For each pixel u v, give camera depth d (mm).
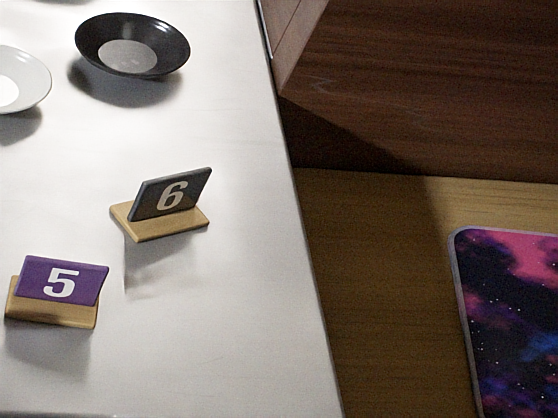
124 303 1091
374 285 1304
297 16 1263
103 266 1033
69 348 1050
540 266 1362
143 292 1102
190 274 1125
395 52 1260
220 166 1212
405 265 1330
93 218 1141
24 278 1041
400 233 1356
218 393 1054
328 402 1071
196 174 1118
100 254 1118
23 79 1215
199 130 1236
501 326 1299
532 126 1372
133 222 1139
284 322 1114
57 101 1221
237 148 1231
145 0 1338
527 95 1330
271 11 1334
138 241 1132
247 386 1064
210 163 1212
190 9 1343
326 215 1350
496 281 1336
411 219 1372
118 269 1112
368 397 1216
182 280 1119
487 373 1258
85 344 1056
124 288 1100
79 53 1268
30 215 1128
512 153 1406
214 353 1078
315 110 1319
